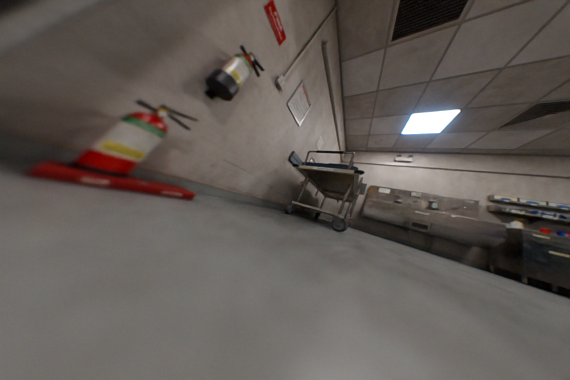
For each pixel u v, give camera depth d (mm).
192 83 583
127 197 336
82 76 379
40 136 355
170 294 112
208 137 701
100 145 358
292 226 661
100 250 137
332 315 143
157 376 67
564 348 229
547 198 2010
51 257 113
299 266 238
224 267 170
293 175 1623
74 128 391
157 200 393
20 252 109
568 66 1265
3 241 114
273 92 981
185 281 130
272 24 813
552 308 561
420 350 132
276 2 798
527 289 1034
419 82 1749
